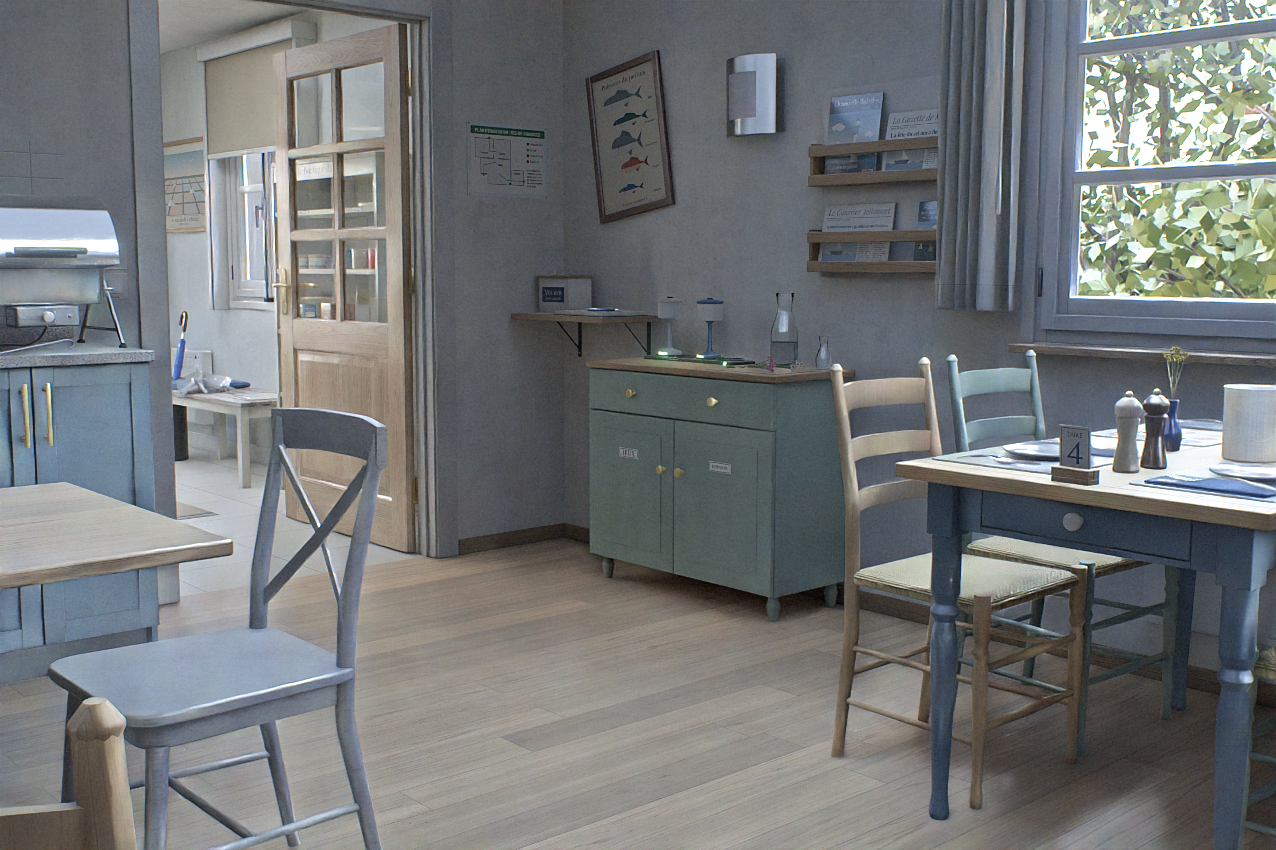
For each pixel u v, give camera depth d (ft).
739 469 14.189
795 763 10.181
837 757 10.307
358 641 13.454
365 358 17.989
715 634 13.752
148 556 6.180
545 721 11.107
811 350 15.080
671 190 16.505
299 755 10.313
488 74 17.175
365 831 7.720
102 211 12.631
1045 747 10.528
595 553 16.105
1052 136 12.615
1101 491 7.821
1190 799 9.495
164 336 14.622
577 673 12.421
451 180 16.899
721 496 14.420
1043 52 12.650
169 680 7.295
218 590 15.543
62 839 2.196
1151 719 11.183
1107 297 12.425
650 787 9.704
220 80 24.797
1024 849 8.677
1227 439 9.070
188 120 26.758
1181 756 10.334
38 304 12.236
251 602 8.338
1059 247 12.699
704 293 16.278
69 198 12.630
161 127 14.433
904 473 8.871
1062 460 8.157
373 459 7.518
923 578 9.832
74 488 7.892
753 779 9.861
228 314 26.055
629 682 12.157
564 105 17.986
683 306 16.567
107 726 2.215
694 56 16.102
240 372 25.853
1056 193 12.629
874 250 14.118
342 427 7.986
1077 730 10.340
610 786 9.721
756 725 11.024
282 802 8.597
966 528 8.809
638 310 17.190
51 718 11.125
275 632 8.261
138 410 12.437
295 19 23.240
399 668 12.556
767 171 15.370
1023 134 12.886
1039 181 12.793
